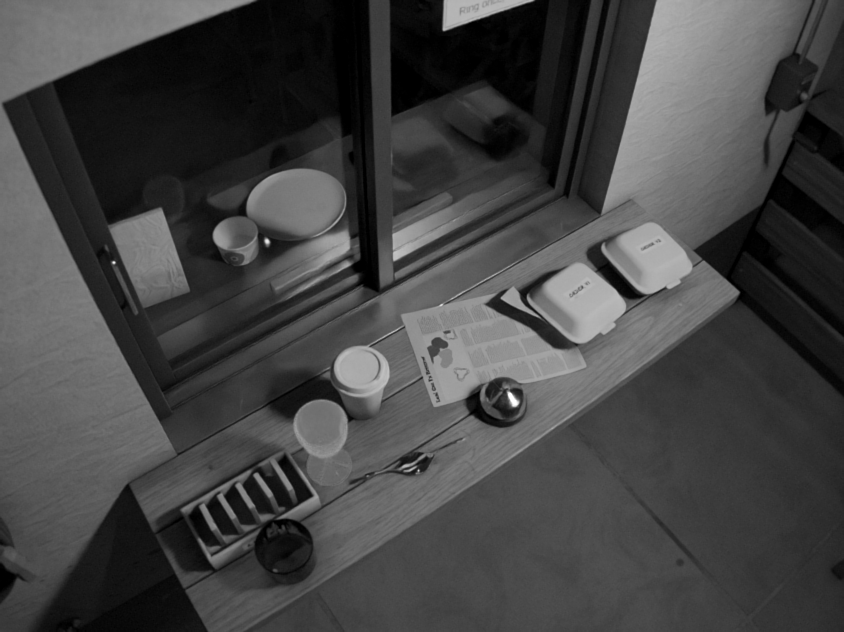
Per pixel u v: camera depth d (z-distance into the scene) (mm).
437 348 1362
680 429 2346
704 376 2473
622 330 1396
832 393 2433
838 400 2415
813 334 2354
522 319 1406
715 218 2069
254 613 1059
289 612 1968
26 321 828
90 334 912
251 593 1078
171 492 1174
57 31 620
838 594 1988
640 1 1193
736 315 2638
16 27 590
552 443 2313
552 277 1376
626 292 1453
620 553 2090
